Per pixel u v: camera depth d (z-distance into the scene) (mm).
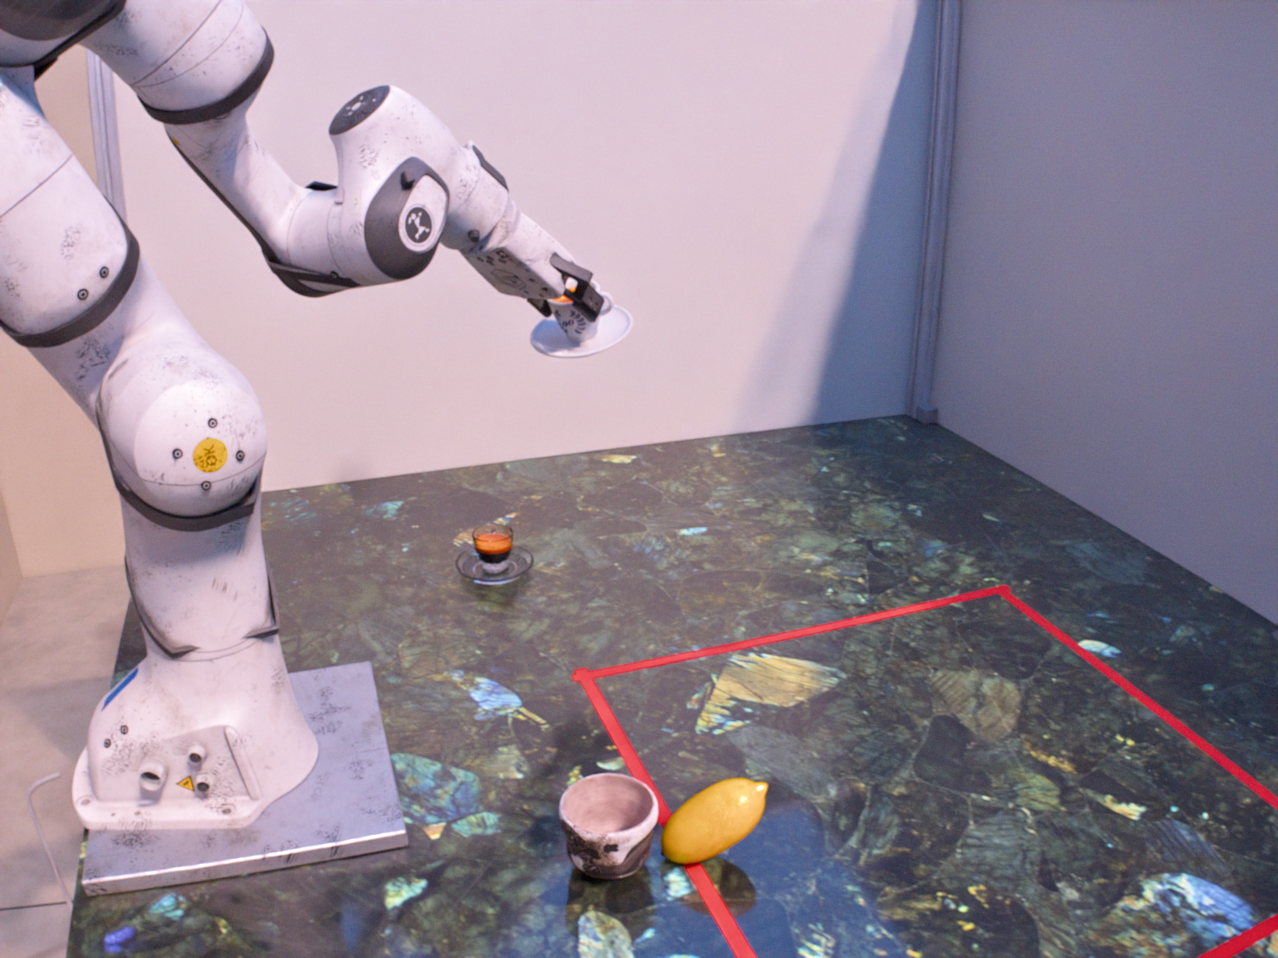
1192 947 666
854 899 739
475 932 706
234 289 1327
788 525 1361
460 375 1489
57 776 794
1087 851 774
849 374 1723
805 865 775
